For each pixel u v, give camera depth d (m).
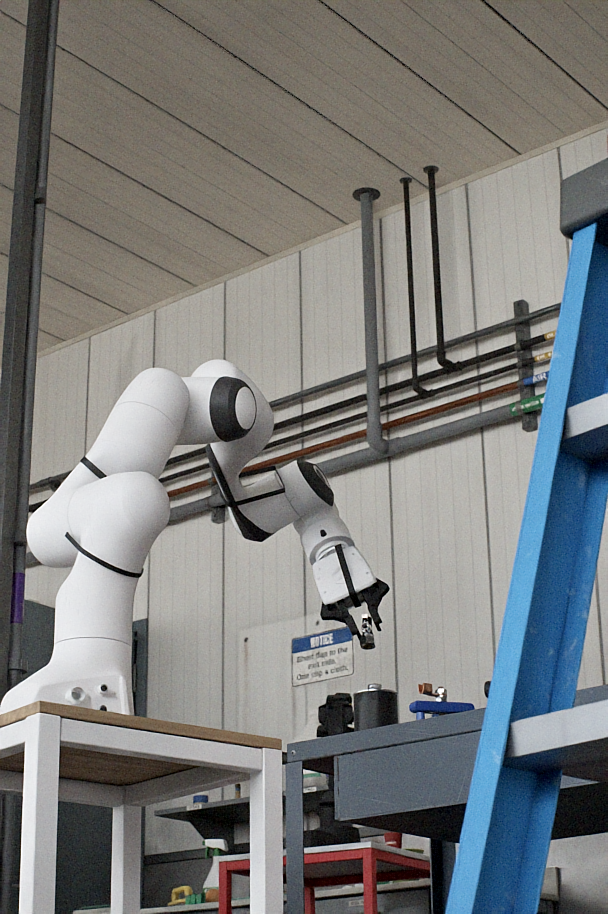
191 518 6.663
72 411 7.358
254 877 2.157
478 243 6.096
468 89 5.684
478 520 5.730
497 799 1.318
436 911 2.945
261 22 5.320
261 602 6.281
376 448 5.942
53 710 2.022
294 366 6.533
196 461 6.740
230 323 6.849
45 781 1.983
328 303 6.513
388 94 5.713
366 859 4.111
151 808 6.341
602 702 1.249
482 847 1.260
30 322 4.259
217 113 5.817
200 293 7.027
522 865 1.318
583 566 1.443
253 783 2.206
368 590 2.888
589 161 5.866
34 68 4.502
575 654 1.396
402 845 5.535
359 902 4.795
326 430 6.322
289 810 2.688
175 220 6.522
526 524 1.415
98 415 7.231
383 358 6.239
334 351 6.415
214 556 6.516
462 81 5.638
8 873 3.722
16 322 4.201
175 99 5.731
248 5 5.235
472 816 1.286
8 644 3.905
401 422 5.999
